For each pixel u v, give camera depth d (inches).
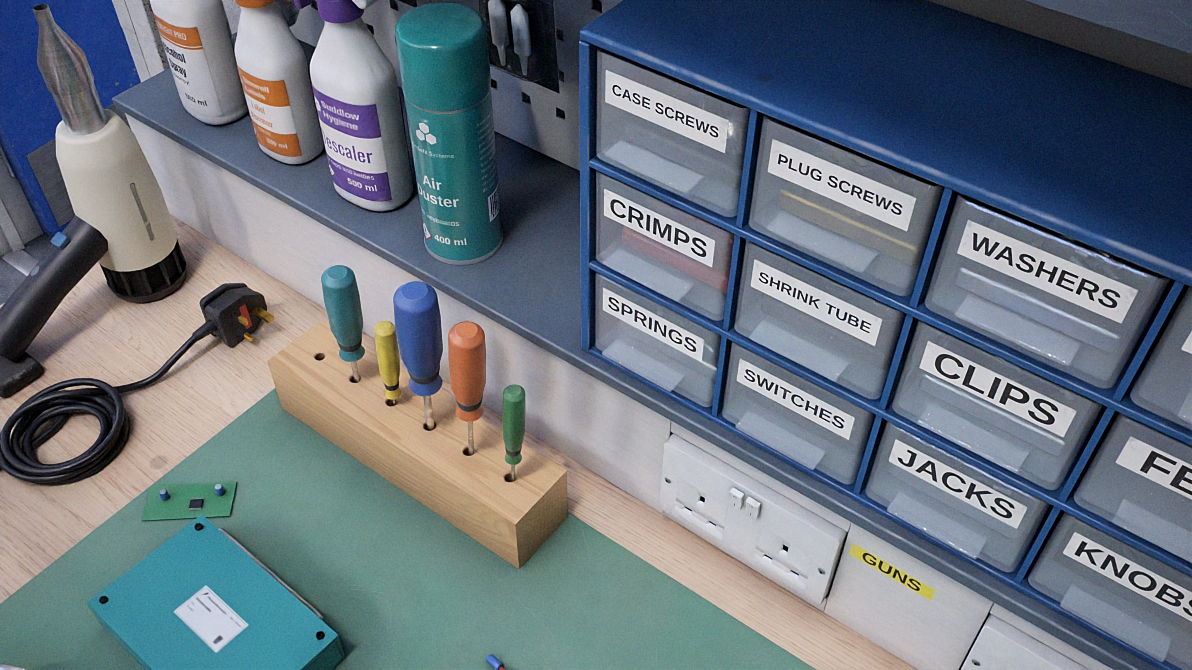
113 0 53.60
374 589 32.53
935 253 22.31
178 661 29.42
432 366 30.94
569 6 33.01
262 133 37.59
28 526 34.09
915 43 24.04
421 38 29.19
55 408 37.46
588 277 29.72
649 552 33.59
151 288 40.65
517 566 32.98
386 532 33.94
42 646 31.16
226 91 38.87
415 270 34.56
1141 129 21.82
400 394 34.01
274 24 34.81
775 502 29.84
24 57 87.21
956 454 24.99
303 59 35.91
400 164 35.43
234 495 34.88
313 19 41.67
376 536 33.83
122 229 38.36
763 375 27.62
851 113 22.13
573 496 35.04
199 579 31.19
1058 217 19.88
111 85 95.31
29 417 36.46
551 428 35.69
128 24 54.12
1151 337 20.14
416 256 34.85
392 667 30.78
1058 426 22.68
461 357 28.94
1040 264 20.62
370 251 36.13
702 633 31.60
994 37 24.24
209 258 42.90
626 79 24.42
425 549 33.52
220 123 39.56
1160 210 20.03
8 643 31.21
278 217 38.82
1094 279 20.09
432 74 29.52
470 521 33.16
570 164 37.38
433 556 33.34
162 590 30.93
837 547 29.18
